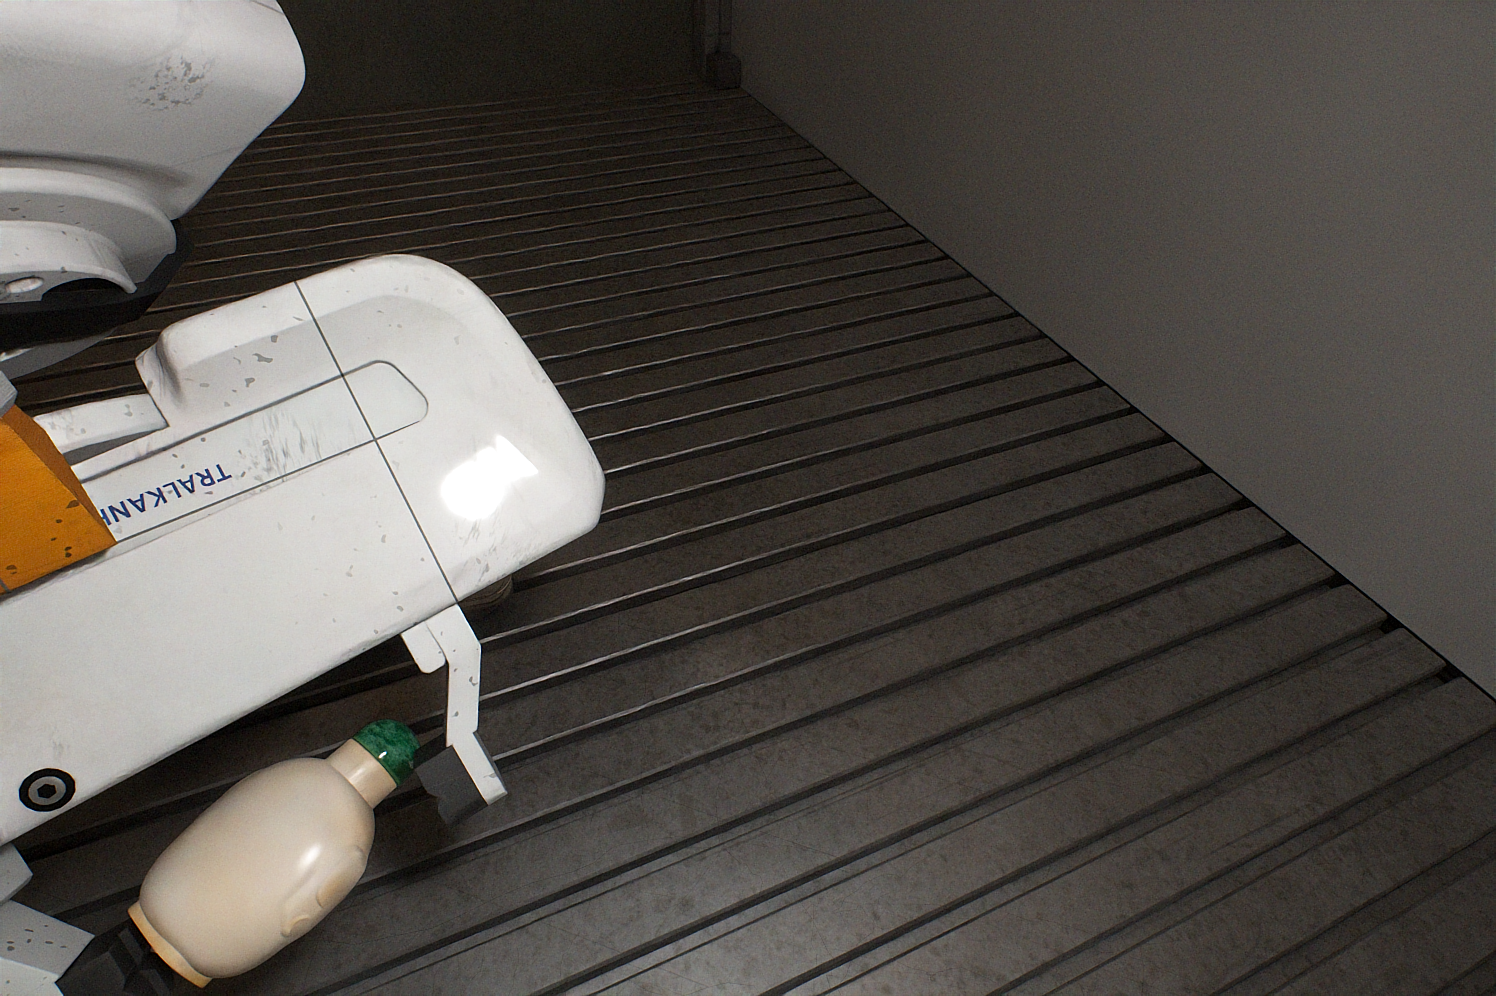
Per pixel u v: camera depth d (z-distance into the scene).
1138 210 0.589
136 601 0.158
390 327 0.174
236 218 0.812
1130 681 0.456
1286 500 0.541
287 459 0.171
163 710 0.159
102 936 0.173
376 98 1.473
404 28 1.421
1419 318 0.441
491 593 0.447
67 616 0.154
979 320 0.727
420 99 1.502
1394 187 0.436
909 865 0.379
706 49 1.126
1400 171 0.432
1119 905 0.370
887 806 0.399
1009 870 0.379
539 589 0.489
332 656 0.171
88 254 0.162
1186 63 0.526
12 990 0.156
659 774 0.412
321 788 0.185
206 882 0.169
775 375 0.653
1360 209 0.454
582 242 0.807
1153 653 0.481
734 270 0.772
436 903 0.360
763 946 0.352
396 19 1.408
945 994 0.342
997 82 0.685
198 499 0.165
